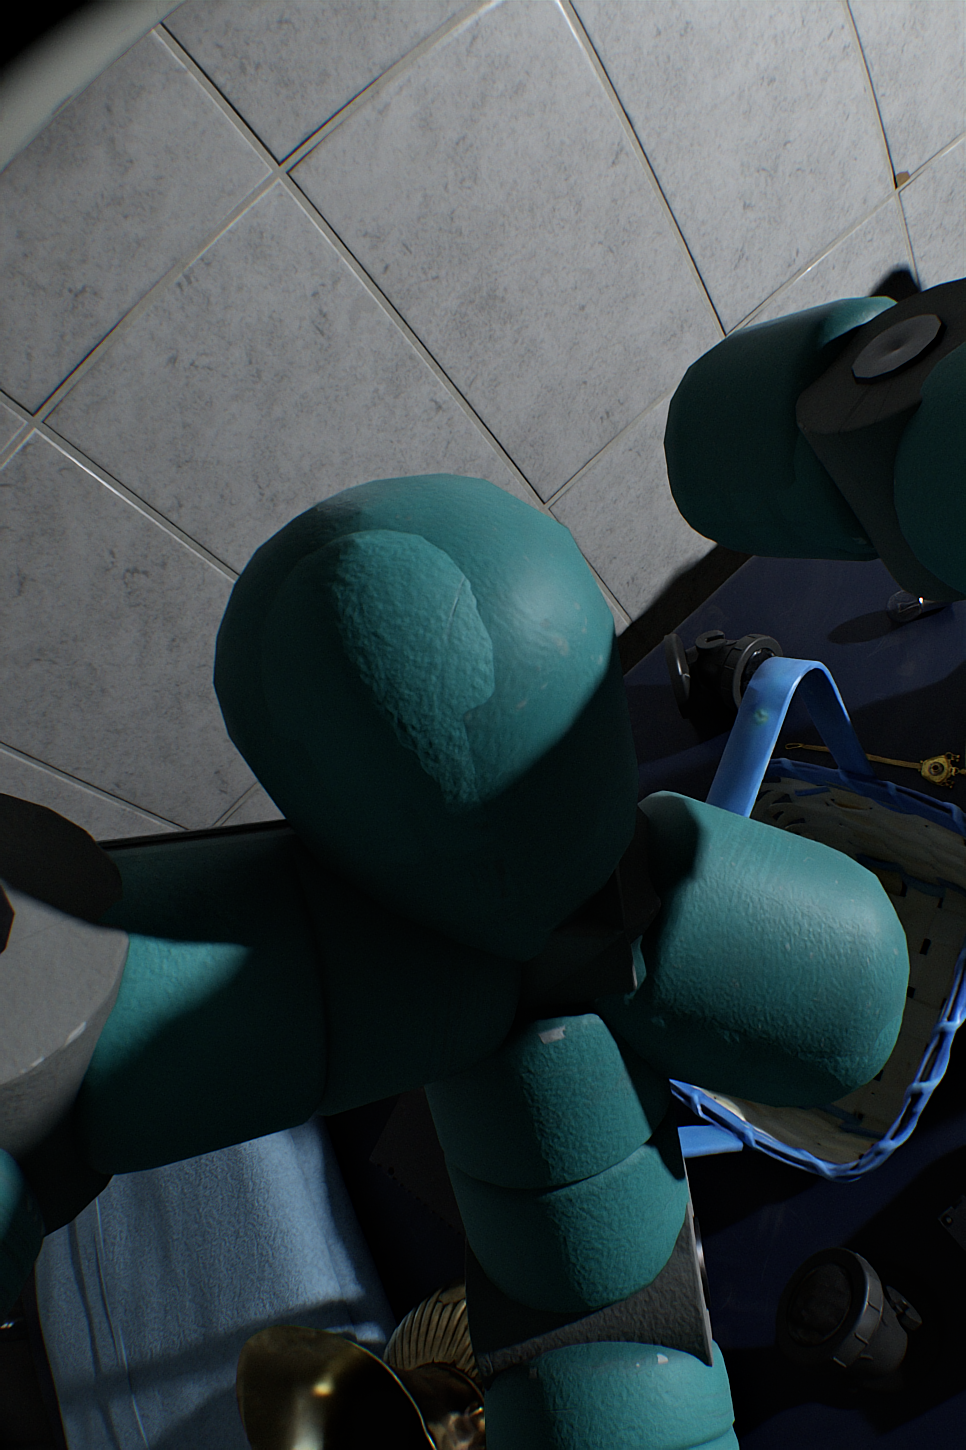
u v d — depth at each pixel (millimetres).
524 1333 67
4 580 470
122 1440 460
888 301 71
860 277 663
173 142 379
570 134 480
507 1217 64
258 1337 310
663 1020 62
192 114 375
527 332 551
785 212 589
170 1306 494
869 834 442
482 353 545
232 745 634
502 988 56
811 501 72
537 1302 66
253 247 433
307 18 371
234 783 657
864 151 586
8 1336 681
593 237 531
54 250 381
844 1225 418
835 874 69
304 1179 528
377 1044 50
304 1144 564
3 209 355
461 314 520
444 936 53
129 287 413
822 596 600
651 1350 66
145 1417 461
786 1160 344
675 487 88
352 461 545
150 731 588
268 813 694
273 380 486
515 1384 65
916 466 56
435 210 471
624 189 520
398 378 526
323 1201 537
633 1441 60
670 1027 63
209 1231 505
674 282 582
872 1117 430
